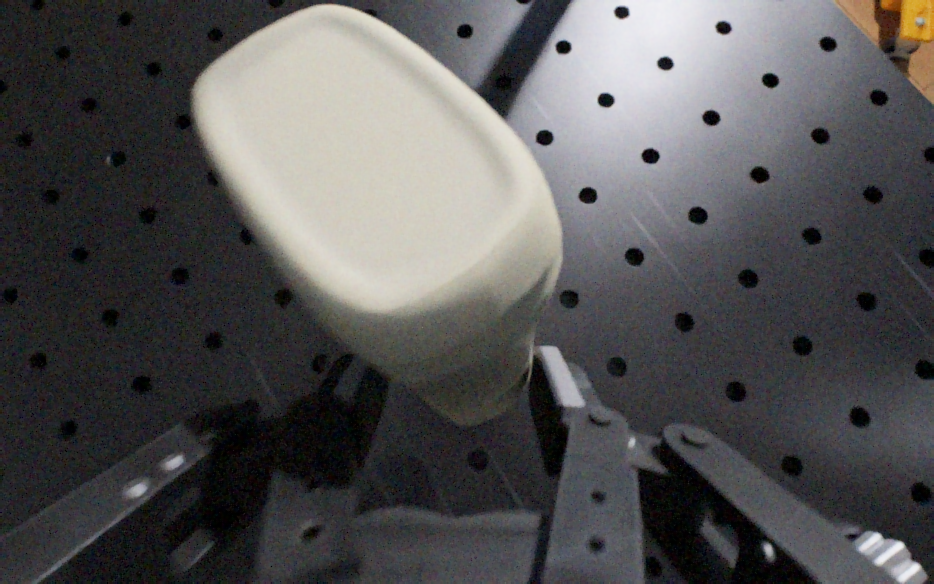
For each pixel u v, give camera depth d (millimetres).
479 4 301
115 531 61
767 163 273
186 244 274
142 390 266
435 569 57
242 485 86
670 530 88
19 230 279
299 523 56
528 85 288
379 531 63
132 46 302
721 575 79
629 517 60
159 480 69
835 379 248
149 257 273
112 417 256
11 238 279
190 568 76
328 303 53
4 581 52
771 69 285
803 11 292
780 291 258
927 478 237
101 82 298
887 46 1042
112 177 284
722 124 279
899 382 246
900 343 250
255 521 243
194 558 77
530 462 244
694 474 79
